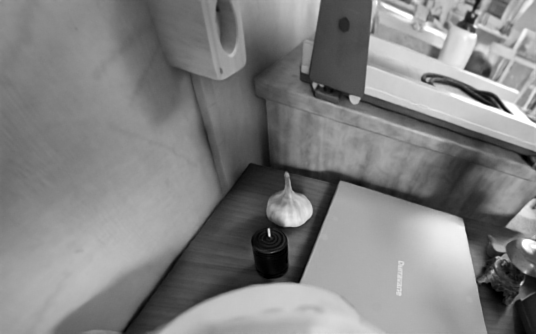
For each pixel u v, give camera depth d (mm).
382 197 380
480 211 542
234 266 260
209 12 180
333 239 294
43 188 133
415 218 369
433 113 398
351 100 382
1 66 109
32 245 133
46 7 120
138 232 204
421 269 304
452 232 374
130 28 163
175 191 239
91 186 158
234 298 72
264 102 416
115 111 164
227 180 318
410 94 381
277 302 70
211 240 272
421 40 687
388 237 325
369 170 469
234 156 346
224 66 212
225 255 265
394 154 442
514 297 324
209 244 268
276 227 310
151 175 205
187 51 192
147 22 174
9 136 116
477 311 287
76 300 163
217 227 285
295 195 297
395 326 243
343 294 250
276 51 423
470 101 393
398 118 407
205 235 273
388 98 383
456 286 303
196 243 264
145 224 209
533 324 307
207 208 303
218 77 208
